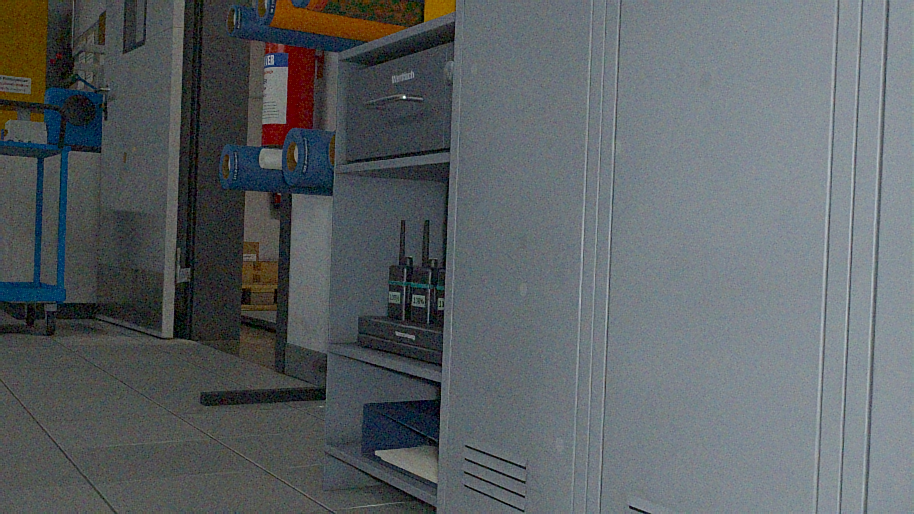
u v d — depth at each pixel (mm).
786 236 789
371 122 1569
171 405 2427
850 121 740
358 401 1685
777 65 801
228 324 4014
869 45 728
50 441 1961
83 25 6123
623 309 955
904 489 694
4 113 6128
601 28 995
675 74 902
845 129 744
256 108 7600
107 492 1594
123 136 4408
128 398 2505
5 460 1787
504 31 1147
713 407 851
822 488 753
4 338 3761
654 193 922
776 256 797
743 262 827
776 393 793
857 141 735
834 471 744
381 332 1552
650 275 924
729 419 835
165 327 3923
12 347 3483
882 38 719
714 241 855
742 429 823
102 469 1747
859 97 734
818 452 759
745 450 819
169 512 1493
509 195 1129
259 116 7615
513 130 1126
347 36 2261
